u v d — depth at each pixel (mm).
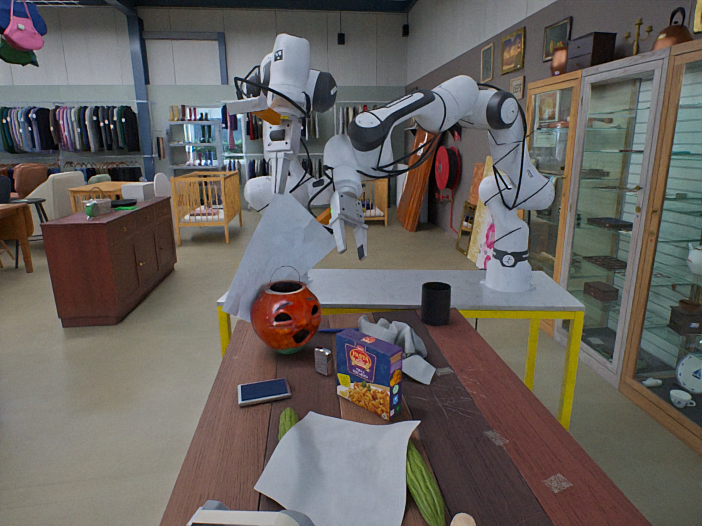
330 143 1090
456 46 5877
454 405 796
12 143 7478
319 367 904
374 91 8626
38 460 1809
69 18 7740
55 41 7798
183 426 2041
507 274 1434
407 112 1023
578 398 2244
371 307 1346
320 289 1478
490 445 689
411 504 576
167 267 4293
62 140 7563
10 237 4458
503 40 4283
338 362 810
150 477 1723
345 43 8467
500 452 673
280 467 603
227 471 637
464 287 1489
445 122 1119
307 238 1033
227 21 8099
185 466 646
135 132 8030
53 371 2534
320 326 1145
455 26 5882
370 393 767
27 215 4429
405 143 8845
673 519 1504
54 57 7859
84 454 1849
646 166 2057
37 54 7809
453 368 927
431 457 664
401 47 8621
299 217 1003
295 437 651
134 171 7976
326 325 1151
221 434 719
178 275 4402
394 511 561
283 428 678
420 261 4871
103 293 3113
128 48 7988
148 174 8295
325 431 721
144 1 7733
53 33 7763
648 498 1598
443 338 1070
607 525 539
